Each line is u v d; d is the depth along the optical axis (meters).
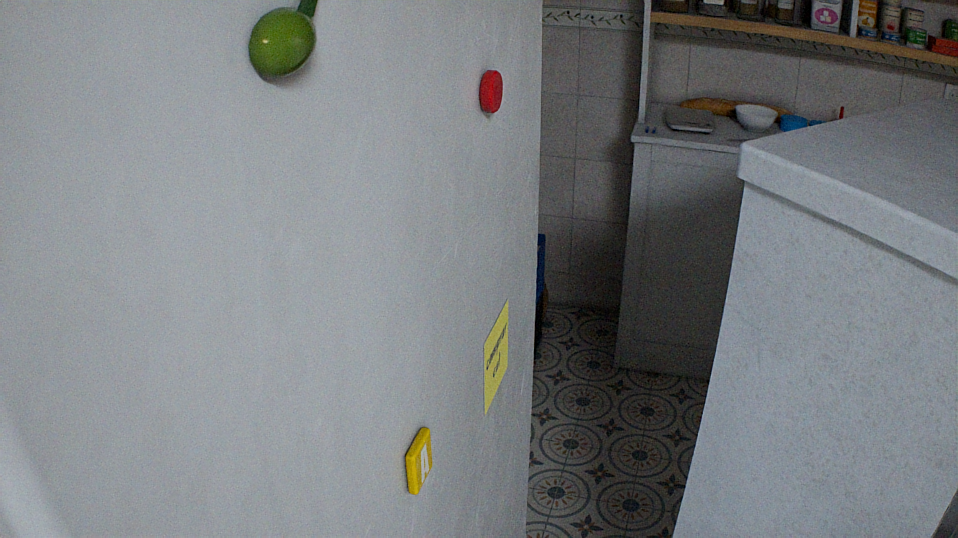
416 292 0.402
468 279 0.501
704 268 2.290
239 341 0.235
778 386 0.811
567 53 2.511
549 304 2.996
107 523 0.173
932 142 0.803
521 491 0.853
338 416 0.320
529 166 0.649
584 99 2.572
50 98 0.141
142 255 0.182
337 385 0.316
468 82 0.443
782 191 0.726
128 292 0.178
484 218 0.522
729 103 2.339
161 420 0.197
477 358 0.555
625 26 2.402
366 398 0.350
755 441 0.865
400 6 0.326
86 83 0.152
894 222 0.610
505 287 0.617
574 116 2.613
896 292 0.637
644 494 2.017
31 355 0.145
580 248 2.855
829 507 0.770
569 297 2.973
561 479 2.089
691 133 2.168
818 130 0.818
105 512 0.172
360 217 0.318
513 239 0.623
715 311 2.347
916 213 0.593
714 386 0.911
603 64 2.490
